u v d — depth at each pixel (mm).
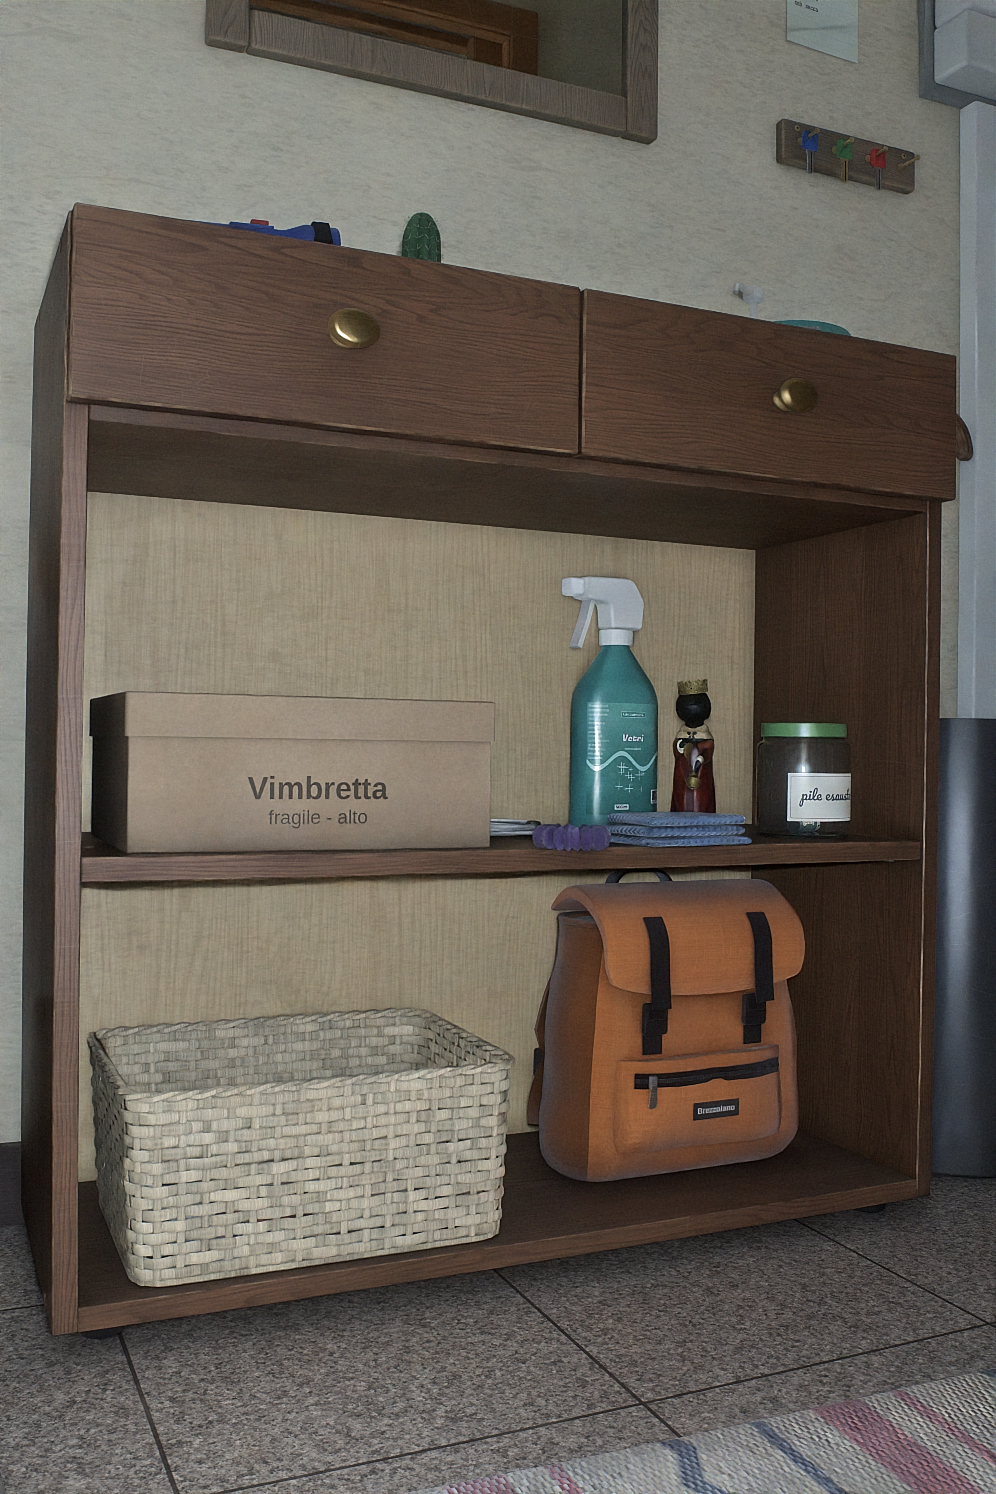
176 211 1252
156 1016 1226
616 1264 1124
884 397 1194
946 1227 1217
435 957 1340
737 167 1514
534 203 1408
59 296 970
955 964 1363
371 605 1311
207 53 1263
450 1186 1056
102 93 1223
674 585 1455
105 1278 981
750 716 1496
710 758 1367
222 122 1270
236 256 951
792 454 1152
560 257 1421
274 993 1272
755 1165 1279
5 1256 1113
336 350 983
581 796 1265
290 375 968
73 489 926
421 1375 917
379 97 1336
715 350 1119
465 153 1375
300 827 1022
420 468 1082
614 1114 1196
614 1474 783
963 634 1640
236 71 1275
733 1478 779
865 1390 901
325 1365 929
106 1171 1081
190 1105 966
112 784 1042
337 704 1031
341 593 1299
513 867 1071
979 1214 1252
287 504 1254
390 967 1321
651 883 1272
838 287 1574
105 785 1080
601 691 1261
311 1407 869
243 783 1004
